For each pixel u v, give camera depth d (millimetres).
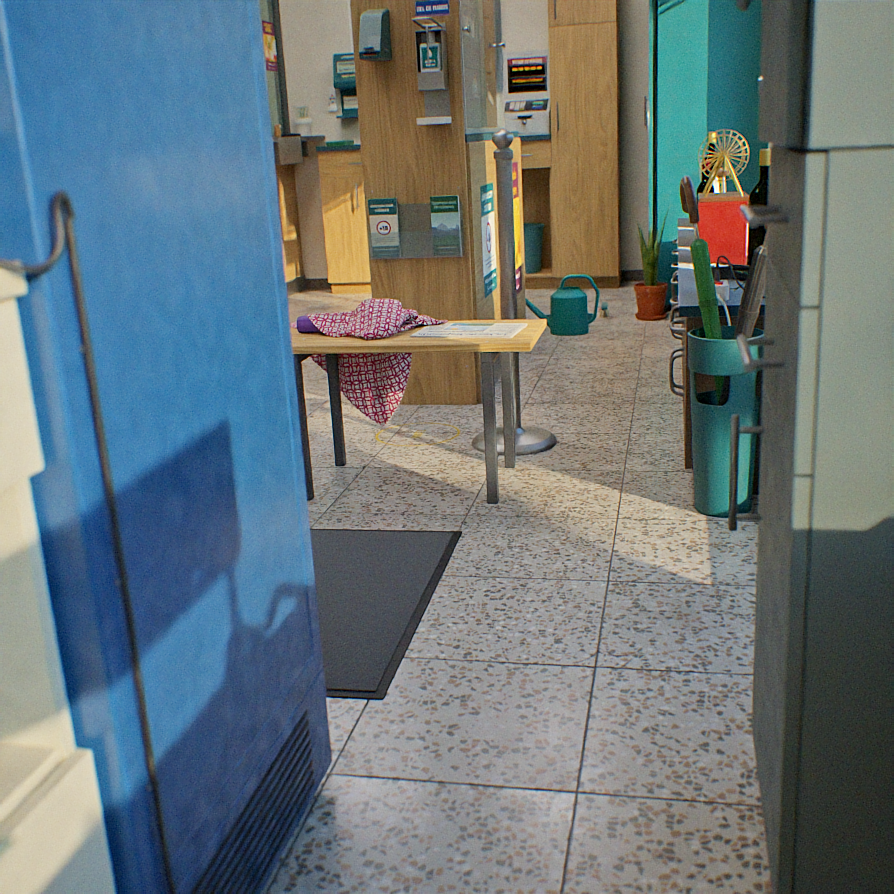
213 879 1250
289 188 7054
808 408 1064
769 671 1337
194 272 1195
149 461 1096
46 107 912
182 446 1169
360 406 3285
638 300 5507
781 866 1220
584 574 2422
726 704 1852
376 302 3021
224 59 1271
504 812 1592
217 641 1263
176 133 1150
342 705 1918
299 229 7247
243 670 1340
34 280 912
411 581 2418
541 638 2129
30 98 886
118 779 1051
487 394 2823
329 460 3390
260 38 1375
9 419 900
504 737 1788
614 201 6441
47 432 953
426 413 3898
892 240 1002
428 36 3583
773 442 1306
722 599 2258
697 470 2727
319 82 6941
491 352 2790
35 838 941
